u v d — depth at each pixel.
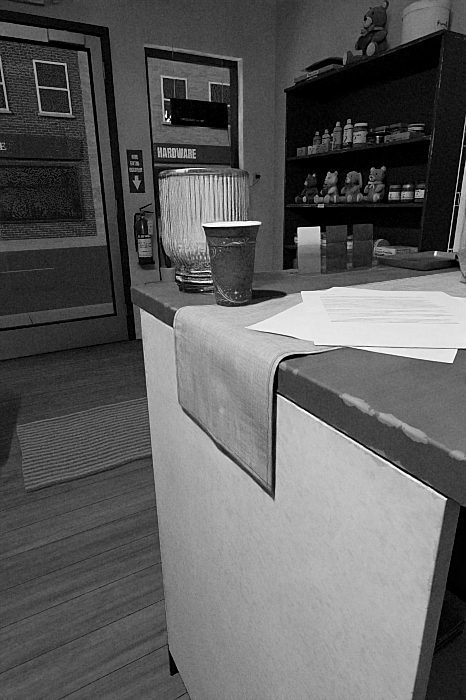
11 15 2.616
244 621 0.563
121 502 1.622
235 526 0.537
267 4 3.370
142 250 3.298
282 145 3.626
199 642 0.762
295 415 0.381
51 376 2.833
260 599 0.509
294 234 3.351
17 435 2.109
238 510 0.521
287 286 0.739
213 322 0.508
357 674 0.364
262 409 0.416
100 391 2.592
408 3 2.441
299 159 3.072
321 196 3.303
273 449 0.424
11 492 1.688
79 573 1.311
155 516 1.546
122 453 1.931
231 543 0.557
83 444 2.009
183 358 0.575
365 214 2.957
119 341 3.535
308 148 3.009
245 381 0.436
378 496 0.306
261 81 3.514
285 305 0.599
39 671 1.035
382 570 0.315
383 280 0.779
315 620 0.409
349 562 0.348
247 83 3.462
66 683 1.008
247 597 0.541
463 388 0.329
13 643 1.102
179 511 0.735
